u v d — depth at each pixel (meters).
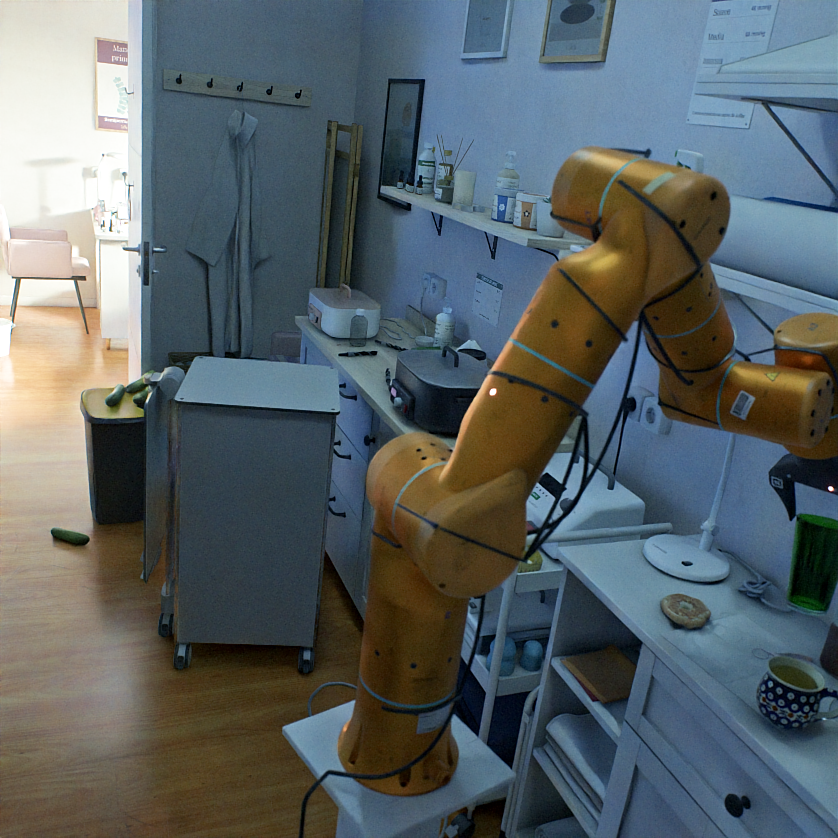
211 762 2.223
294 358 3.939
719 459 1.874
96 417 3.172
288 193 4.241
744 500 1.807
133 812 2.042
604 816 1.634
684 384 1.102
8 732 2.241
